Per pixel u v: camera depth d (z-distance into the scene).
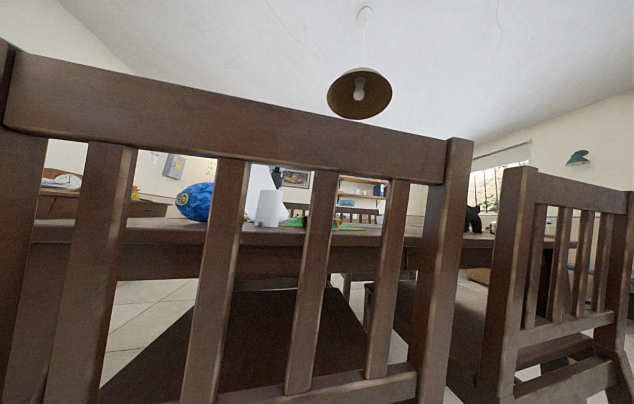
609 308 0.356
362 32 1.012
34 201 0.119
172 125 0.122
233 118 0.131
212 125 0.128
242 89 1.538
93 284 0.116
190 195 0.291
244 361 0.269
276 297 0.484
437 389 0.174
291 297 0.490
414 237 0.308
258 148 0.136
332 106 0.910
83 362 0.115
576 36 0.968
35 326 0.185
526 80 1.273
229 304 0.140
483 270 1.587
